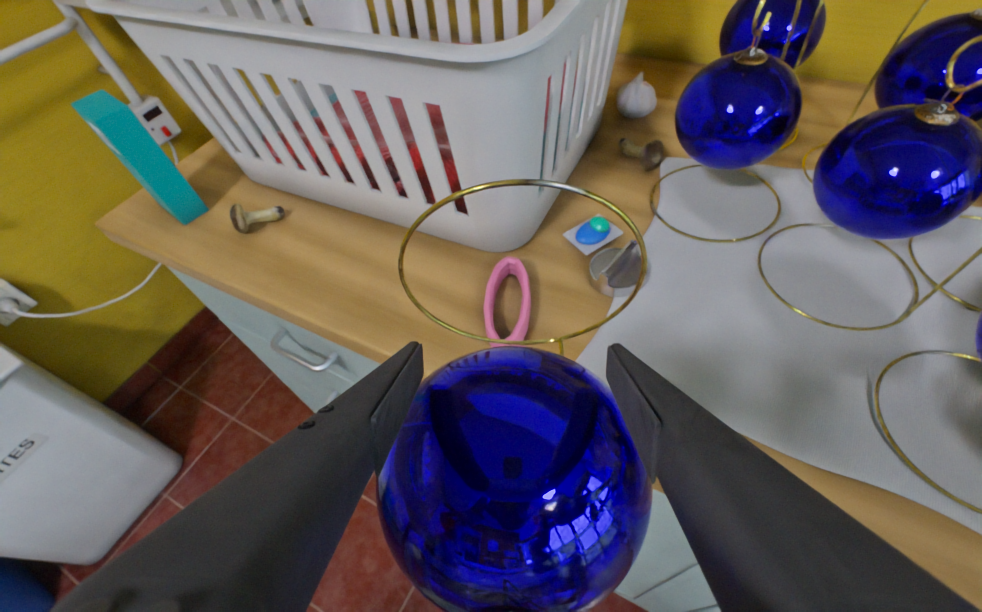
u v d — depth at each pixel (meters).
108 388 1.403
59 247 1.182
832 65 0.604
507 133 0.344
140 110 1.166
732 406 0.353
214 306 0.712
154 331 1.473
